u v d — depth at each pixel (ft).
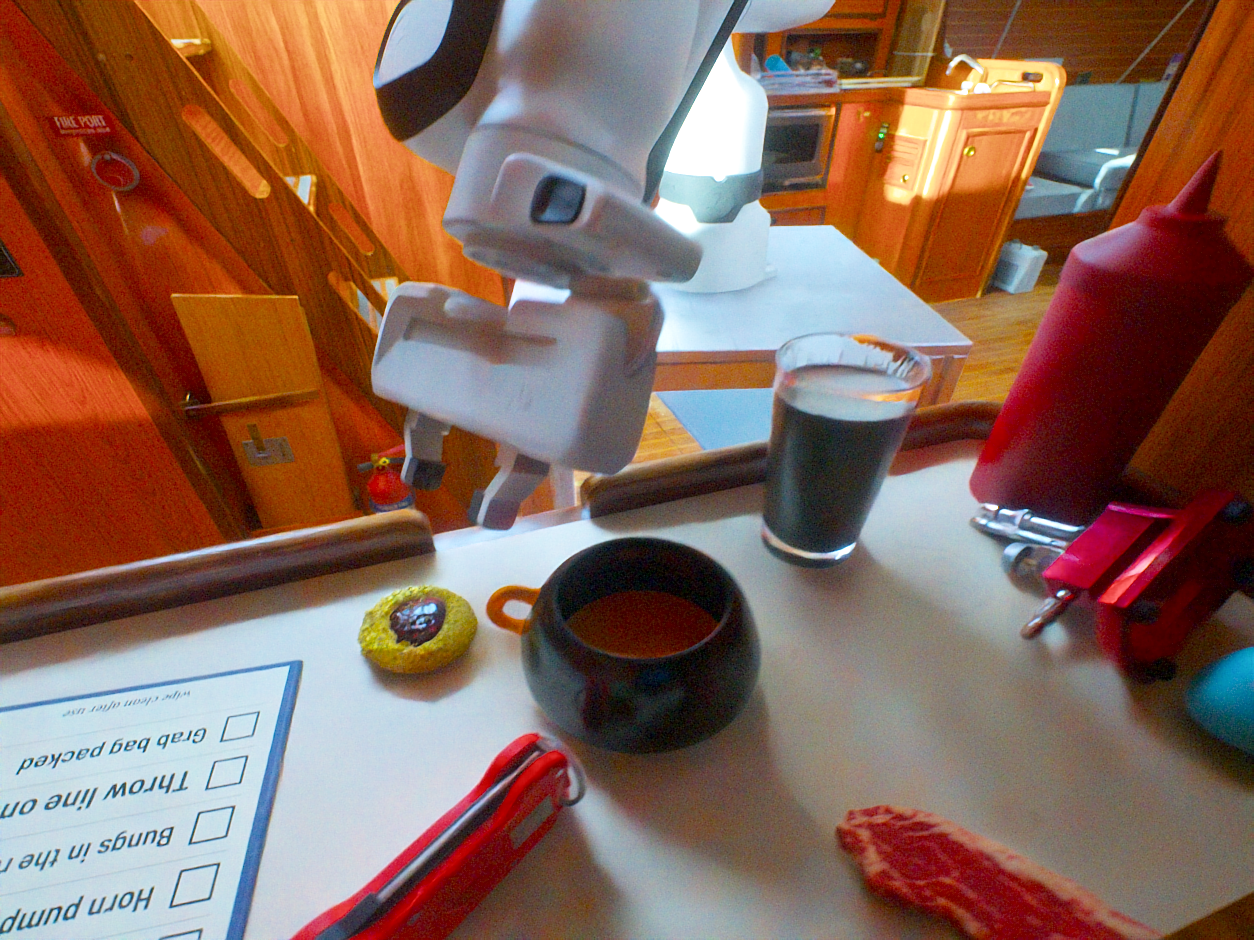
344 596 1.247
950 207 9.020
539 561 1.324
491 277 6.445
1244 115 1.124
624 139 0.957
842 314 2.370
